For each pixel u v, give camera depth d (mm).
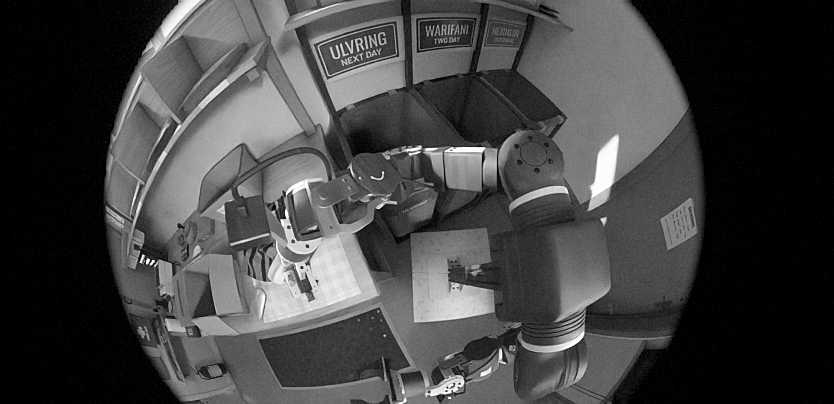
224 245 499
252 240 120
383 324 1149
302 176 587
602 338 542
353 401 187
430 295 799
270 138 623
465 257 858
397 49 528
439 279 829
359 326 1145
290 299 432
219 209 444
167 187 358
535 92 739
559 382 91
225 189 576
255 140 583
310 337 1098
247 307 410
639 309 317
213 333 282
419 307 789
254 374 856
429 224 1342
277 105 524
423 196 761
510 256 220
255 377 841
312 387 894
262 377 860
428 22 454
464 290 797
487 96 722
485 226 1391
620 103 316
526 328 168
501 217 1409
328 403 832
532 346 146
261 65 252
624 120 333
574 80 502
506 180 234
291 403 771
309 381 919
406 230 1170
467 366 266
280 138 654
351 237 501
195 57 149
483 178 265
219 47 194
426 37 513
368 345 1084
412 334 1116
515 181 218
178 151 327
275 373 909
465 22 478
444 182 310
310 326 1138
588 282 118
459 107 917
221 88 190
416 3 388
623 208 543
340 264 472
